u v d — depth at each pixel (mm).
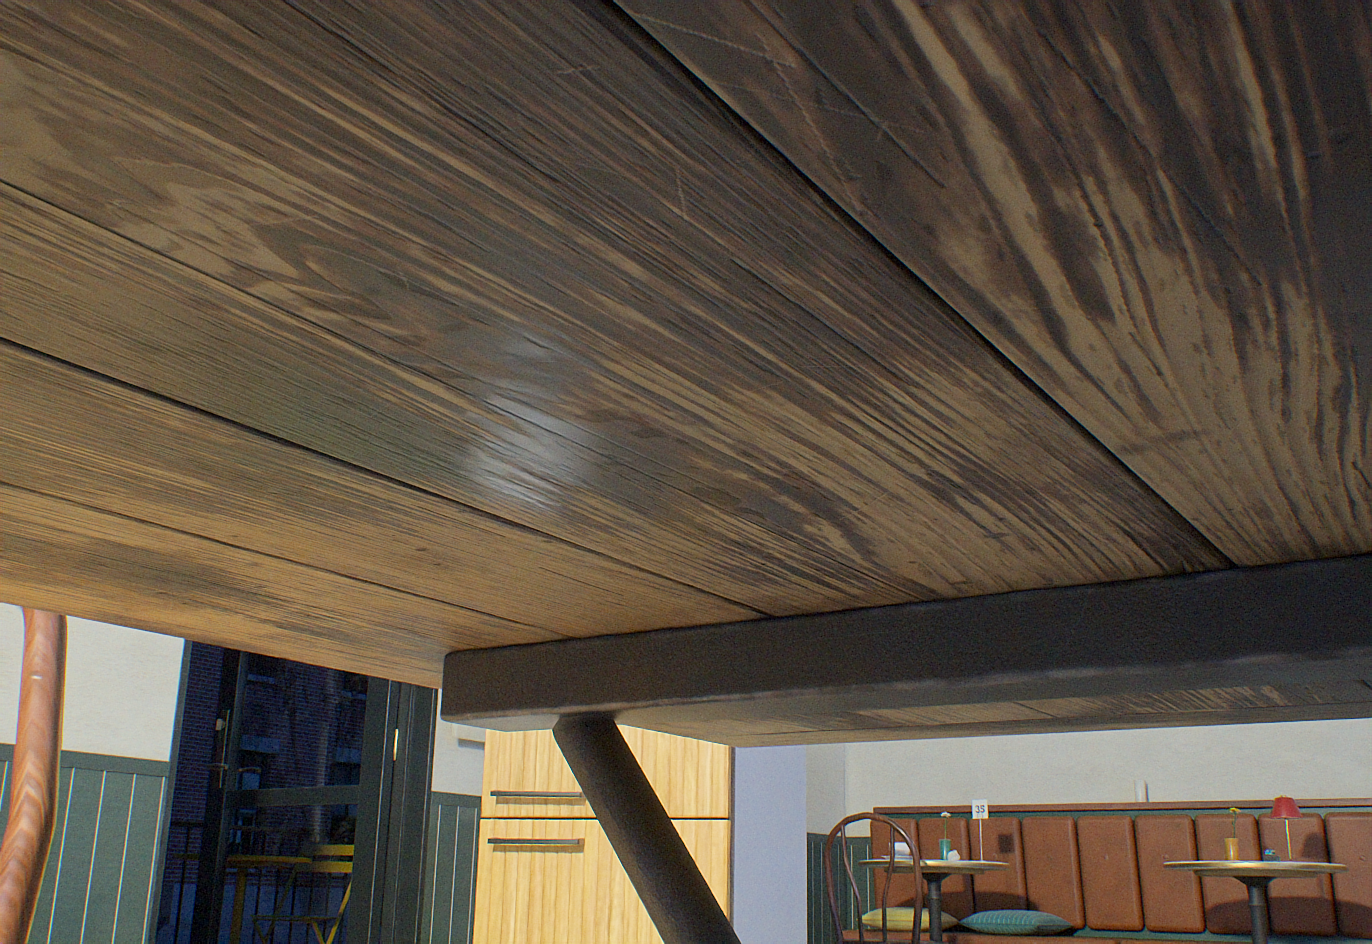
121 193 274
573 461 436
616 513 494
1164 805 5792
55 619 921
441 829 4420
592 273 304
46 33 223
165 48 227
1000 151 251
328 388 378
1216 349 337
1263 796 5705
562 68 229
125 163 263
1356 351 336
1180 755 5934
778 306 319
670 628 700
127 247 297
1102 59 223
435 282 311
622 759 720
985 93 233
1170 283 302
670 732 1136
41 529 536
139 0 214
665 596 627
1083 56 223
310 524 519
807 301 316
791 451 421
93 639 3489
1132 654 559
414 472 451
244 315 331
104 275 311
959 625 605
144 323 337
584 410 390
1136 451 413
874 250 293
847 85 232
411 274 307
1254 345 334
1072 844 5906
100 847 3420
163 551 566
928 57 224
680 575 586
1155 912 5673
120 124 250
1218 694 868
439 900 4368
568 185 267
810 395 374
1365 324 321
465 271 305
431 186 269
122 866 3462
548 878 2721
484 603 652
